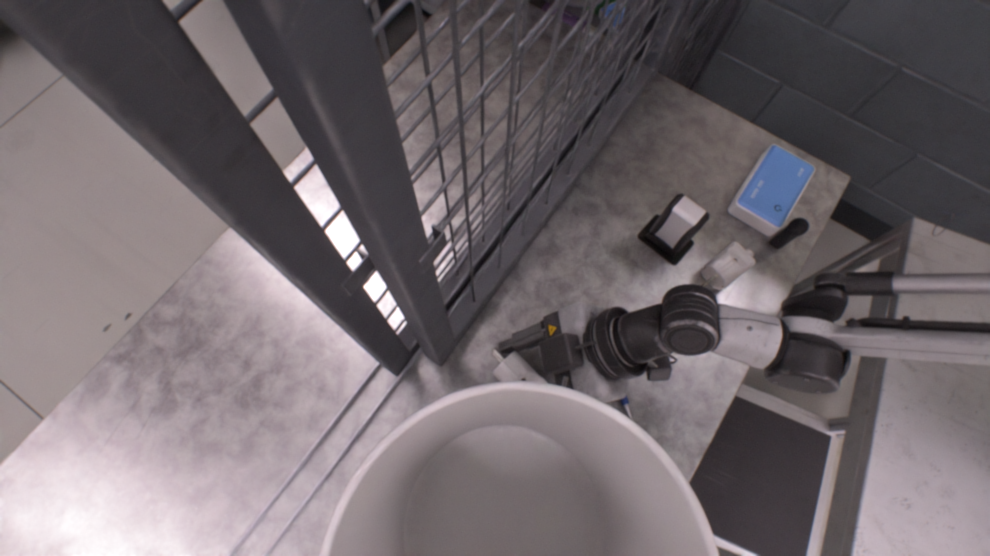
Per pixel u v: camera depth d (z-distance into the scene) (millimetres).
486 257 648
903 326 396
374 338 451
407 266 314
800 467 1293
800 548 1232
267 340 621
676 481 314
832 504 589
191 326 625
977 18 1112
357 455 580
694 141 723
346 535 327
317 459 578
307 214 254
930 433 569
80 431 584
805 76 1444
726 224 682
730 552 754
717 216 685
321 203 682
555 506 561
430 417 338
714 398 607
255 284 644
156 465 573
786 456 1301
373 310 409
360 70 169
